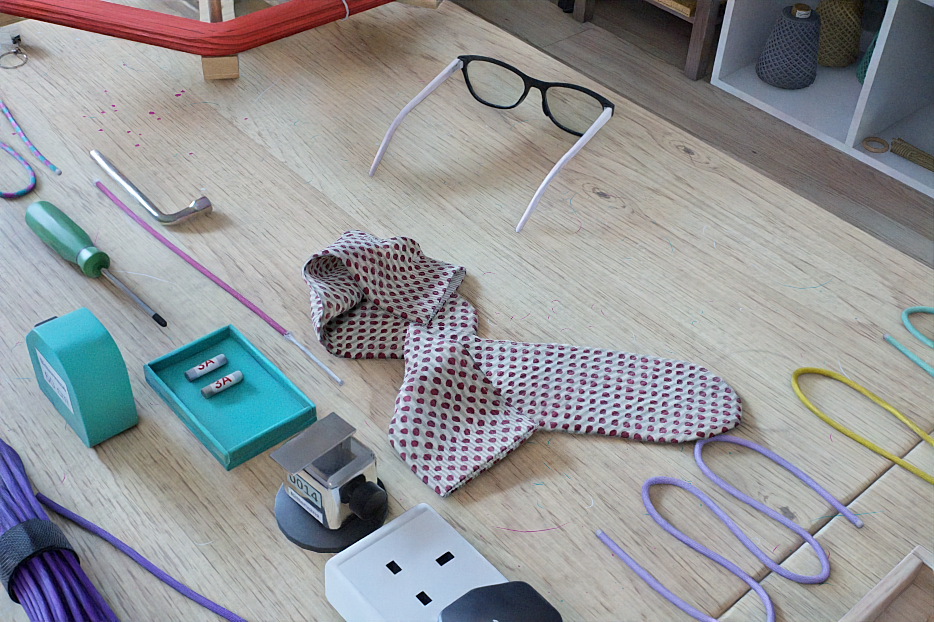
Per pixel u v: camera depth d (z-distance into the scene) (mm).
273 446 614
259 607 536
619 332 699
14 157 813
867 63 2425
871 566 570
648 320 709
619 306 718
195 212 764
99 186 788
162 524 571
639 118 898
